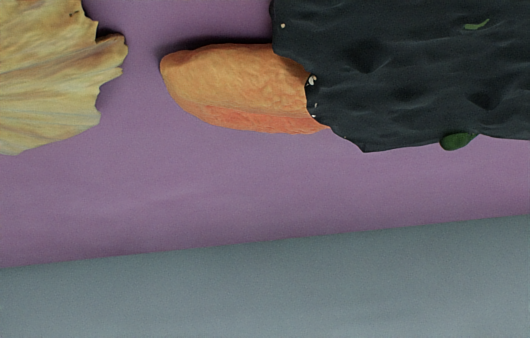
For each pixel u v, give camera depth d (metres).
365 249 0.389
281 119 0.284
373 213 0.370
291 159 0.330
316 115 0.249
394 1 0.209
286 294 0.391
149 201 0.354
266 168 0.335
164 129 0.310
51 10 0.248
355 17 0.214
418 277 0.384
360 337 0.383
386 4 0.210
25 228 0.371
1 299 0.409
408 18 0.214
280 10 0.211
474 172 0.343
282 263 0.393
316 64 0.228
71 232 0.375
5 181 0.337
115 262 0.404
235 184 0.345
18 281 0.409
